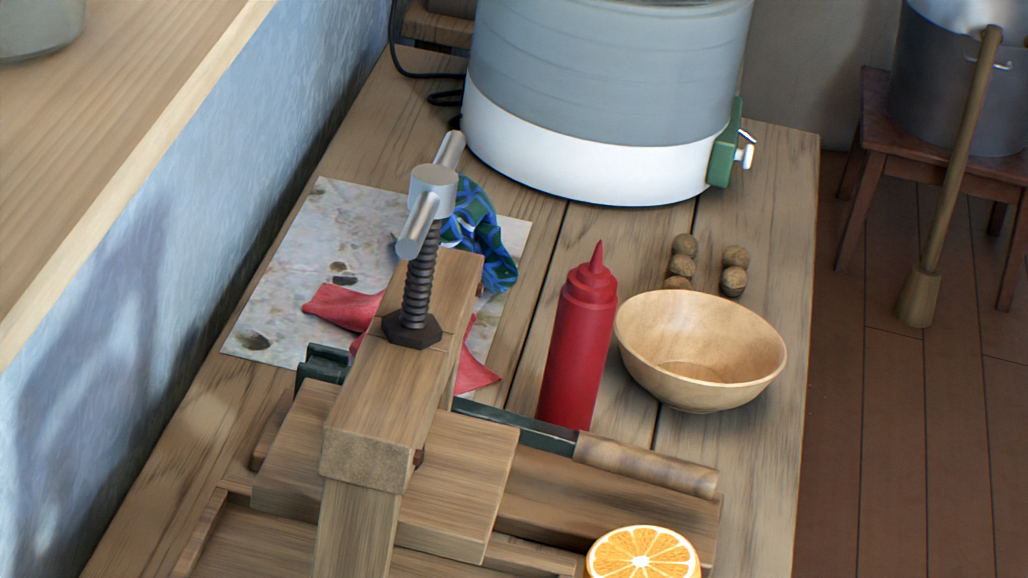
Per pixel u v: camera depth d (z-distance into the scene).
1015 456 3.269
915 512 3.124
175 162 1.764
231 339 1.979
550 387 1.825
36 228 0.723
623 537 1.623
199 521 1.562
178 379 1.982
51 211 0.734
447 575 1.538
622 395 1.923
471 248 2.111
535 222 2.212
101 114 0.804
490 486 1.388
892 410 3.376
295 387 1.774
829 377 3.458
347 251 2.135
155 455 1.813
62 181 0.754
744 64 4.213
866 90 3.801
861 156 3.972
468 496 1.378
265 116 2.093
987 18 3.717
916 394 3.422
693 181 2.252
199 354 2.050
